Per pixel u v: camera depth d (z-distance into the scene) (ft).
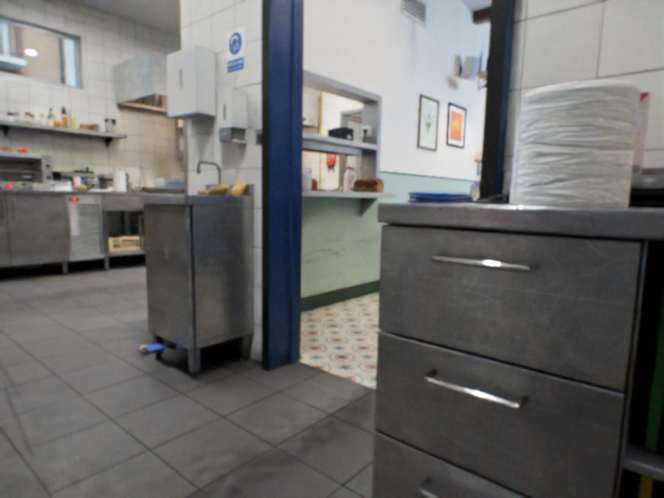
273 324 6.974
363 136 12.522
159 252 6.846
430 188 15.064
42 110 15.603
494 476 2.468
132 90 16.455
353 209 11.841
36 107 15.455
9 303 10.955
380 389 2.943
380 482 3.013
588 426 2.129
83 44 16.393
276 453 4.786
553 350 2.204
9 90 14.817
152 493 4.112
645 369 2.890
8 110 14.853
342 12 10.703
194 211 6.312
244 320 7.232
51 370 6.899
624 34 3.735
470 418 2.532
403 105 13.226
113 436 5.063
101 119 17.141
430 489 2.753
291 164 6.910
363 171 12.719
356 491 4.192
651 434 2.091
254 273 7.301
